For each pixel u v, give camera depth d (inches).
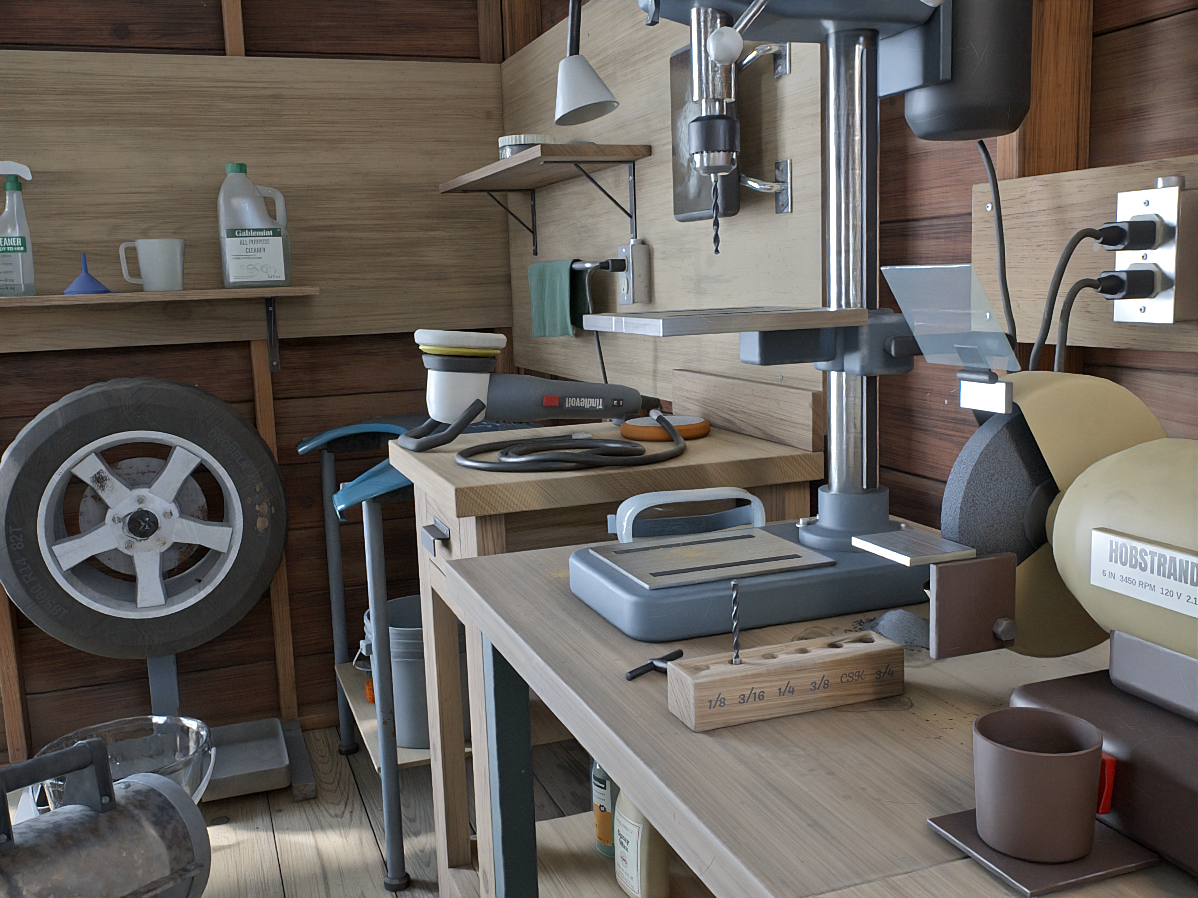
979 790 22.85
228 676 112.89
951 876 22.36
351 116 106.07
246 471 95.85
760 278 64.63
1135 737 23.30
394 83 107.00
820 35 40.75
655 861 63.97
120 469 96.34
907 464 59.70
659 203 77.12
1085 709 24.83
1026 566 28.55
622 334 85.74
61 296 91.23
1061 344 34.92
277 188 104.68
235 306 104.77
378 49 110.00
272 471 97.09
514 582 45.13
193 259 103.02
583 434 65.18
